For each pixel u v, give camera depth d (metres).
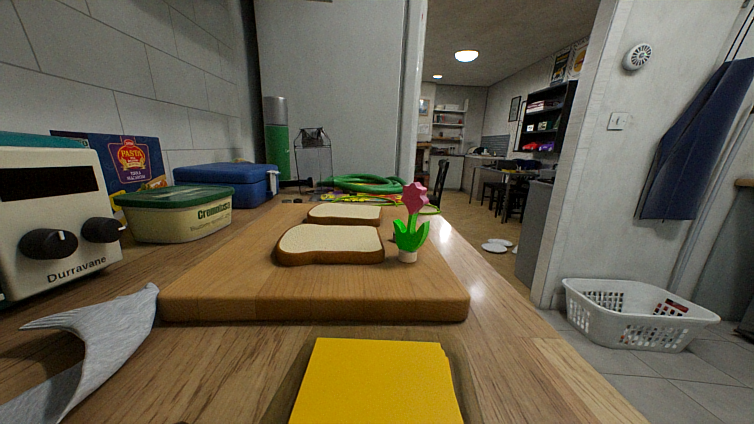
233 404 0.160
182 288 0.233
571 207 1.819
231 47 0.942
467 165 6.746
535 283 2.072
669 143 1.684
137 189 0.469
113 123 0.533
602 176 1.783
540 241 2.181
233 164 0.705
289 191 0.818
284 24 1.022
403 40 1.054
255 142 1.166
